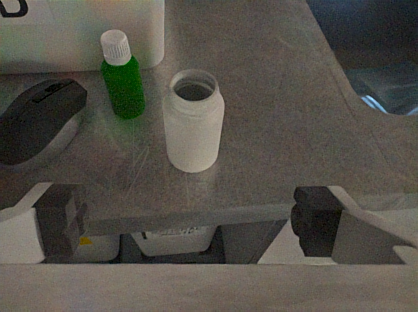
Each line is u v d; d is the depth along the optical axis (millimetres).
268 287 51
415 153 300
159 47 335
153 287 50
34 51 313
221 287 51
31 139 257
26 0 266
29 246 87
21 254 85
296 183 275
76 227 96
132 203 258
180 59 364
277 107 327
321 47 387
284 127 312
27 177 267
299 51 382
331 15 637
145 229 278
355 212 88
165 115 229
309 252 96
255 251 608
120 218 252
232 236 853
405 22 671
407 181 281
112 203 257
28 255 88
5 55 314
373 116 324
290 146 298
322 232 93
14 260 84
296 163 287
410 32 693
